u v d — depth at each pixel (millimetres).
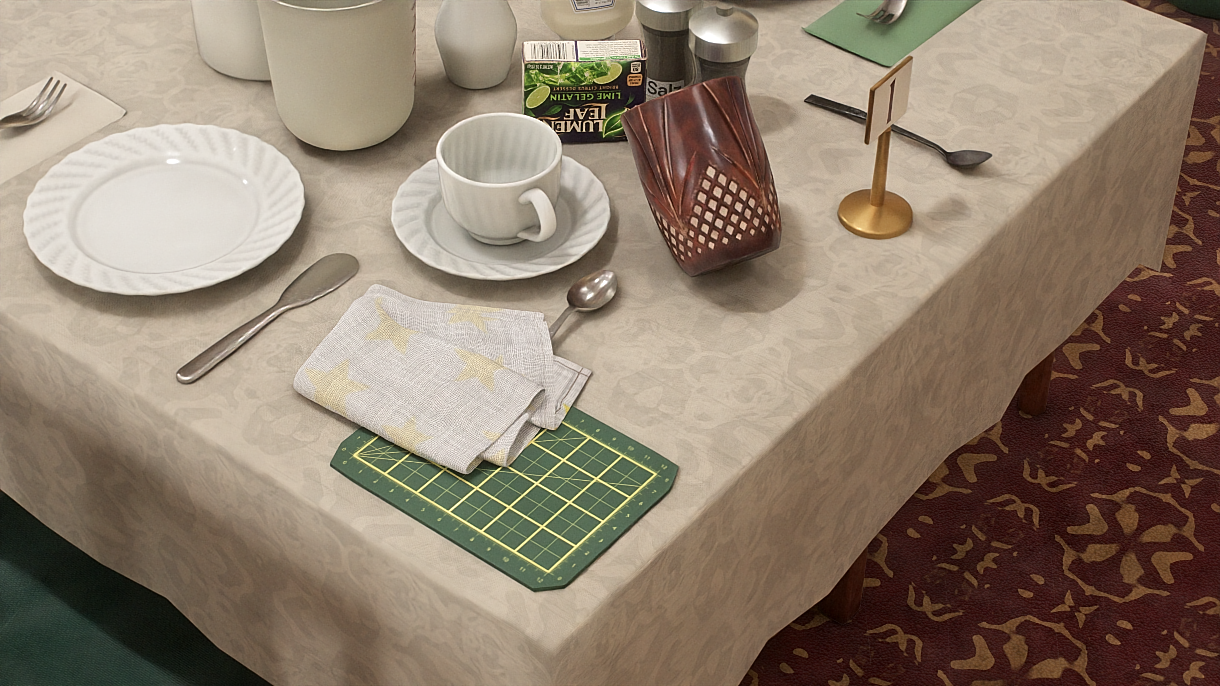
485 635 1204
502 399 1296
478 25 1537
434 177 1468
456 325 1351
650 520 1245
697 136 1354
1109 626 2177
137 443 1359
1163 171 1700
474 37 1540
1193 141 2820
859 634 2166
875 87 1374
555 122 1512
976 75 1598
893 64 1608
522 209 1391
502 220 1393
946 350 1473
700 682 1352
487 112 1556
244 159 1485
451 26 1542
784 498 1350
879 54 1614
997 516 2294
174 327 1371
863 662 2138
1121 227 1670
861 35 1634
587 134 1521
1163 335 2522
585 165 1508
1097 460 2361
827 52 1620
